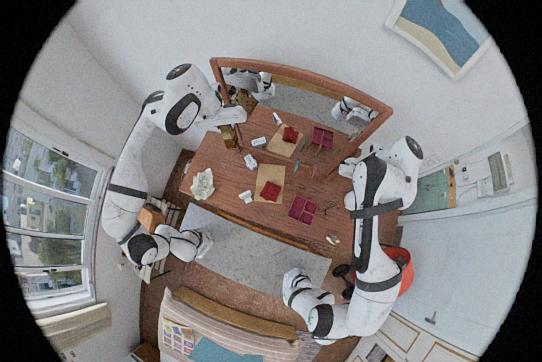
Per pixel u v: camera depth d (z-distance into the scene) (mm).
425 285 772
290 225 883
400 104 329
